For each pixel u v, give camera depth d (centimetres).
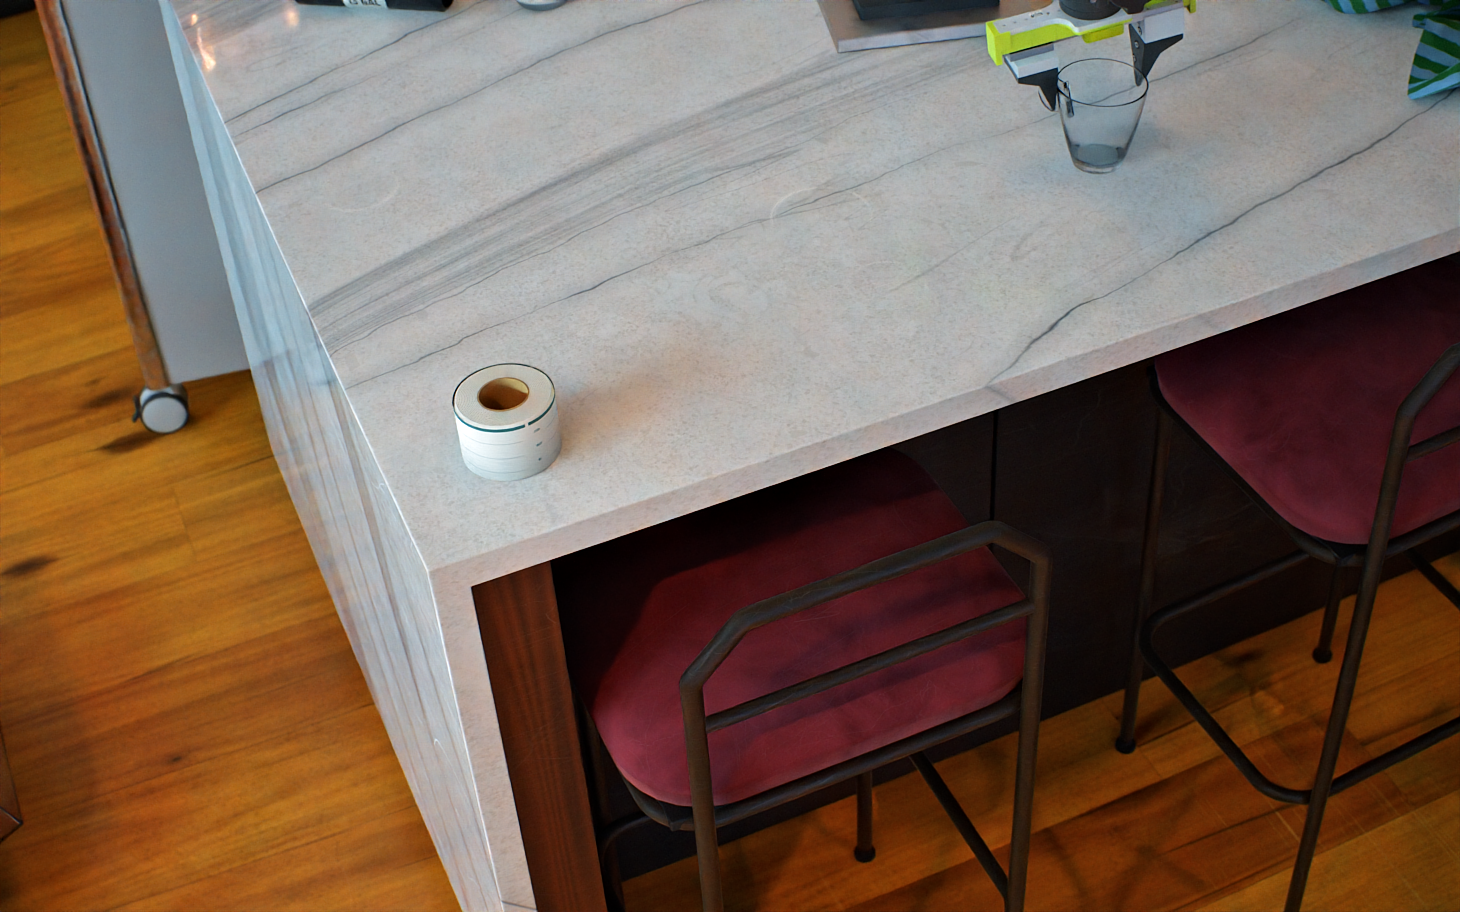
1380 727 238.6
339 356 166.3
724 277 171.0
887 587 171.3
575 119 191.4
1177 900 222.2
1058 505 219.0
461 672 154.3
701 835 160.4
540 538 149.2
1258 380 189.8
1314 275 166.6
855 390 158.8
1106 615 234.7
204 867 234.2
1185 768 236.3
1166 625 240.9
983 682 166.4
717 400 159.0
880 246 173.0
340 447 180.3
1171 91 189.1
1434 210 172.5
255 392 300.8
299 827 238.1
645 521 152.4
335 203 183.4
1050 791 235.3
